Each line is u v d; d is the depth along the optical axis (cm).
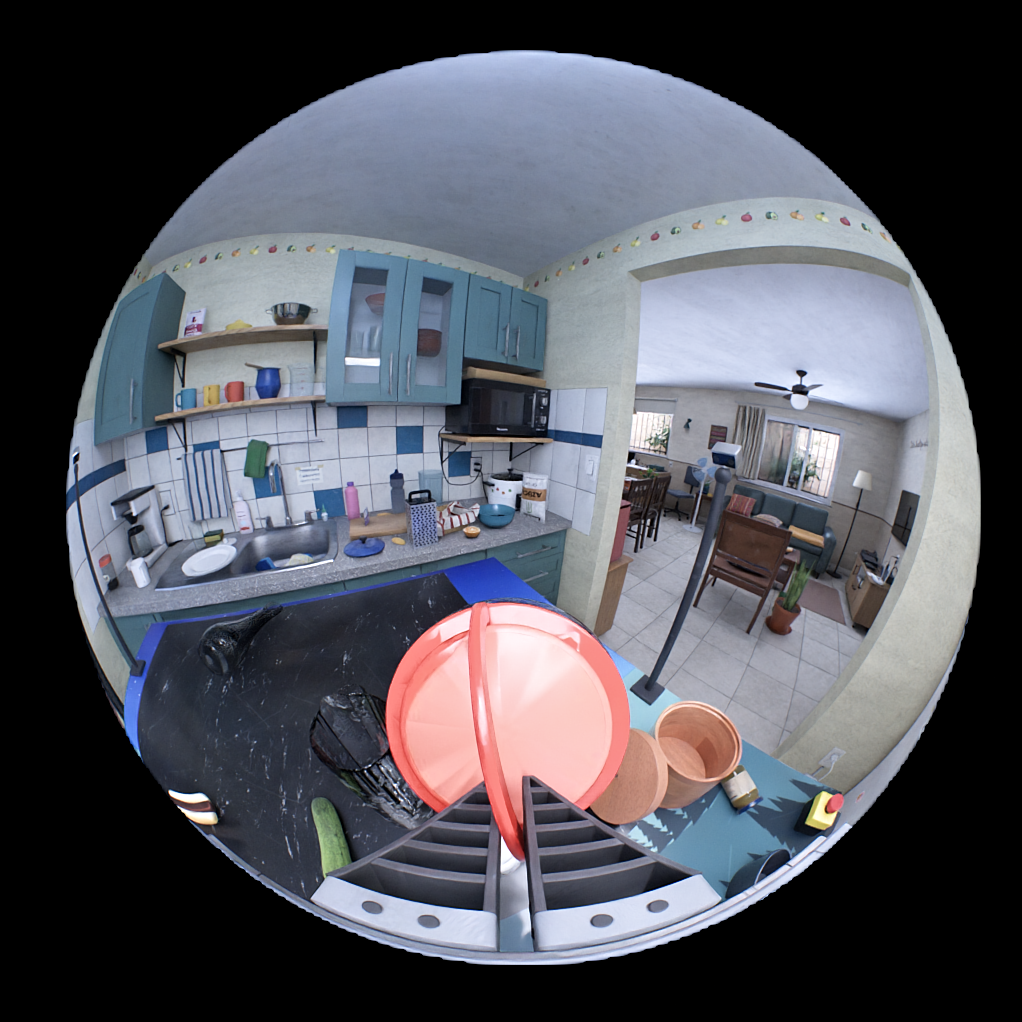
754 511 348.5
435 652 11.9
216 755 18.6
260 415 90.4
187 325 47.6
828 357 131.0
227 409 74.2
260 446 89.9
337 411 112.8
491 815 5.4
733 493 372.7
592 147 41.5
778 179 23.6
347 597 73.6
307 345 94.2
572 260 112.9
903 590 31.4
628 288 95.4
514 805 8.2
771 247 45.9
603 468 123.6
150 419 43.9
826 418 253.8
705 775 29.2
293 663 46.5
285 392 95.0
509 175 58.8
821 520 264.5
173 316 41.0
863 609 139.8
